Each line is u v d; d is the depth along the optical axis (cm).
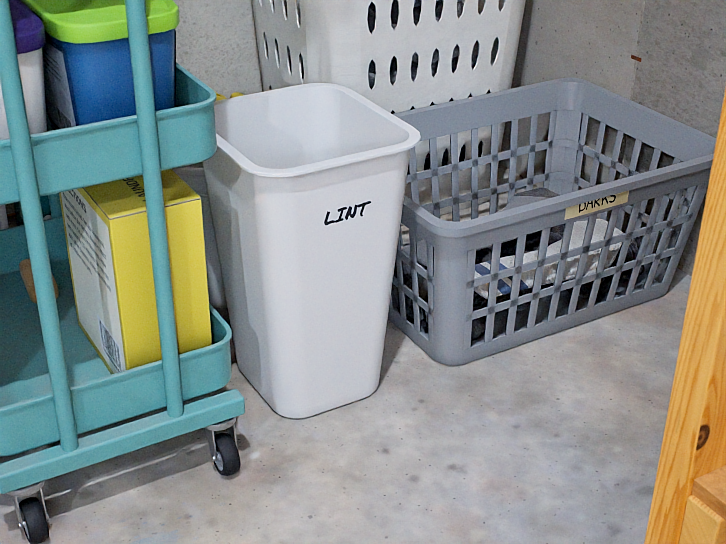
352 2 156.0
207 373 121.8
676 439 93.4
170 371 116.6
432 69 175.2
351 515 120.5
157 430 118.6
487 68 174.8
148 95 101.3
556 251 155.1
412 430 133.9
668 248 163.0
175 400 118.5
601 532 118.3
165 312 112.9
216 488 124.3
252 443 131.5
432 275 137.9
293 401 133.5
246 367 141.1
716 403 90.1
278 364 130.7
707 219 83.8
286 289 123.7
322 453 129.9
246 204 121.4
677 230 160.9
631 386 142.2
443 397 139.9
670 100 162.5
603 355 148.6
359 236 124.7
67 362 128.2
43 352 130.0
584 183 176.9
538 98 173.4
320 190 118.4
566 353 149.0
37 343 131.7
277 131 137.3
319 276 124.6
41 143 100.2
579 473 126.9
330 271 125.1
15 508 115.6
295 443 131.5
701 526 93.3
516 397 140.0
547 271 149.7
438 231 129.9
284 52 170.1
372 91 165.3
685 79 158.9
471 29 169.2
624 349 149.9
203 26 186.4
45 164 101.3
